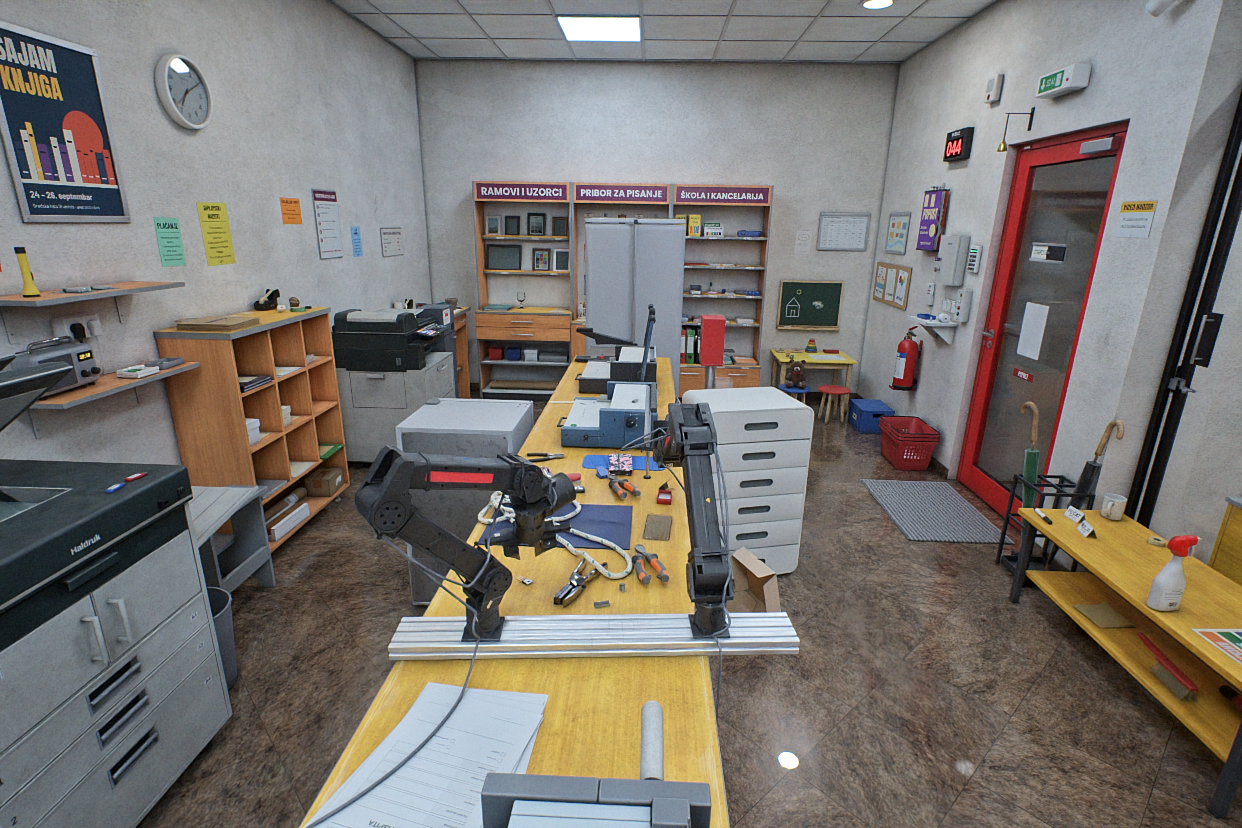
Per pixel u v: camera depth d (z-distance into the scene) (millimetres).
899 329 5263
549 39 4873
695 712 1031
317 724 2154
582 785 647
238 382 2797
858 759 2052
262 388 2979
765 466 2908
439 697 1047
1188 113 2466
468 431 2542
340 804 853
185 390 2804
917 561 3276
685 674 1117
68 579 1464
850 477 4356
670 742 970
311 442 3477
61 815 1481
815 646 2599
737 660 2507
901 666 2490
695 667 1135
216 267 3112
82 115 2355
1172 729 2199
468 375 5929
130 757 1676
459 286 6140
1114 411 2812
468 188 5867
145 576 1710
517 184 5552
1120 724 2217
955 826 1828
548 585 1383
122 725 1662
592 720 1011
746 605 2853
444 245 6030
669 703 1049
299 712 2205
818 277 5975
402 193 5387
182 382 2794
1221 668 1829
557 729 991
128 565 1653
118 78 2515
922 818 1851
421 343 4066
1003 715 2249
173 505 1777
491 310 5832
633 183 5511
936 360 4568
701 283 6025
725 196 5511
